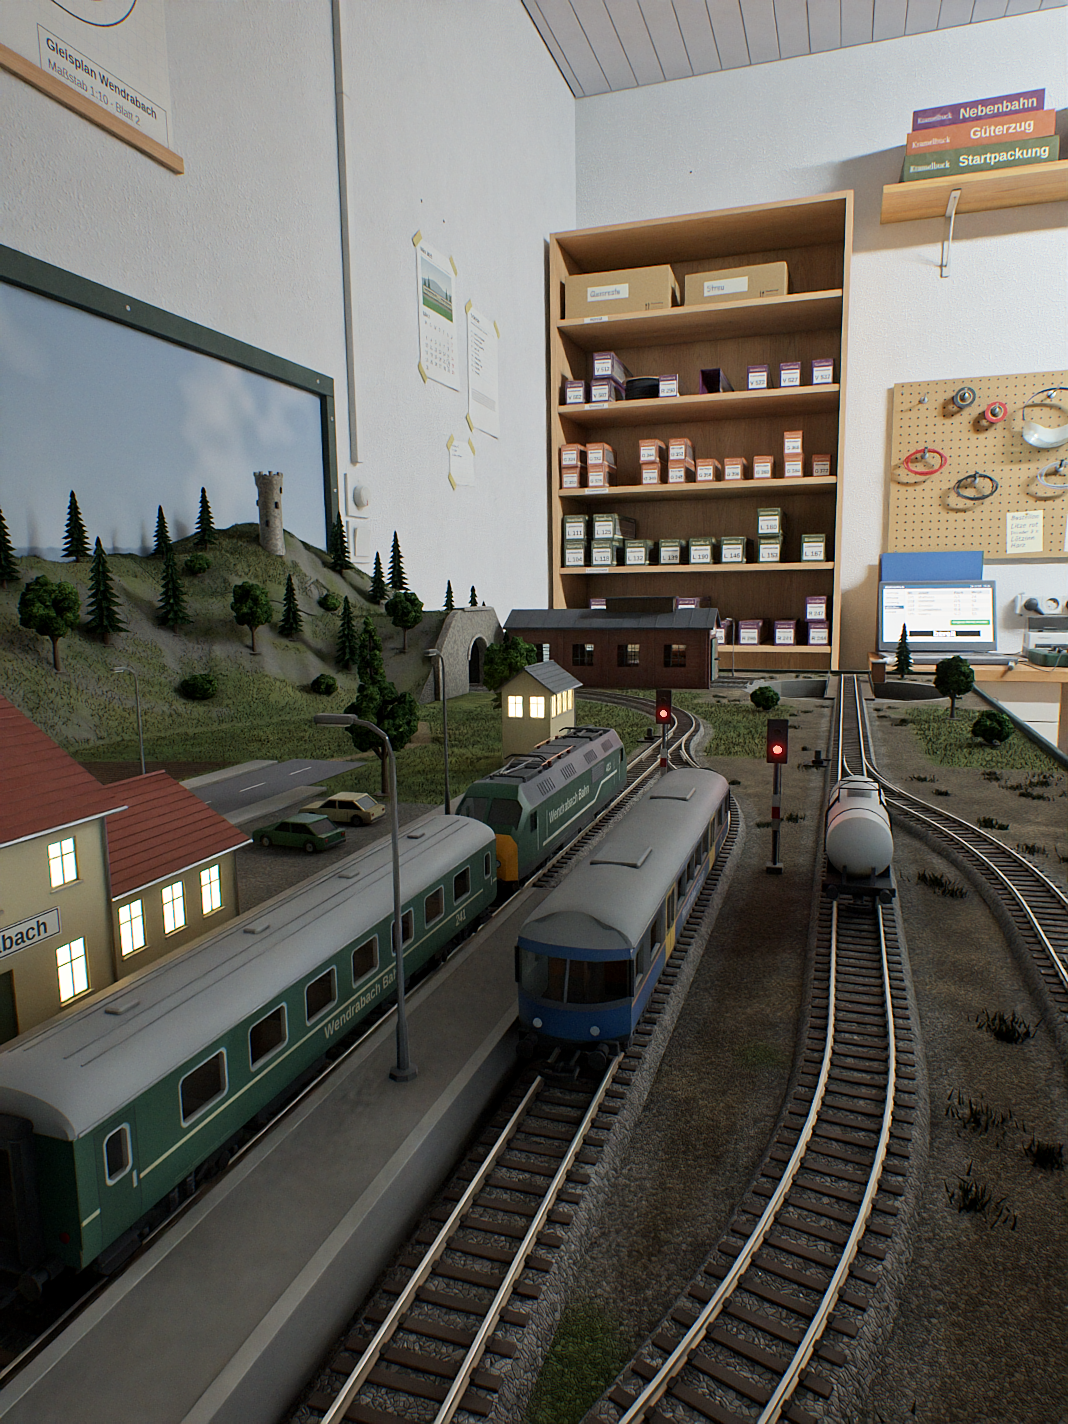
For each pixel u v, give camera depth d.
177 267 1.311
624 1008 0.242
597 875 0.278
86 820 0.290
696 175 3.011
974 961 0.343
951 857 0.467
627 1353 0.169
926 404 2.872
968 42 2.721
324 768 0.733
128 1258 0.179
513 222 2.585
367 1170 0.197
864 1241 0.191
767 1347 0.164
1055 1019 0.289
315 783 0.678
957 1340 0.171
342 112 1.690
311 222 1.629
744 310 2.716
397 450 1.967
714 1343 0.165
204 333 1.341
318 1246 0.174
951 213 2.768
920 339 2.870
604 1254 0.195
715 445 3.088
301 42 1.583
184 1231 0.179
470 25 2.259
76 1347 0.152
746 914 0.395
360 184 1.785
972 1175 0.219
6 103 1.041
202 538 1.245
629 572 2.916
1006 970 0.335
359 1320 0.172
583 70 2.927
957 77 2.742
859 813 0.373
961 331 2.831
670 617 1.289
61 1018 0.270
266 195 1.503
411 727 0.625
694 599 2.845
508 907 0.358
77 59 1.127
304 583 1.274
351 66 1.740
